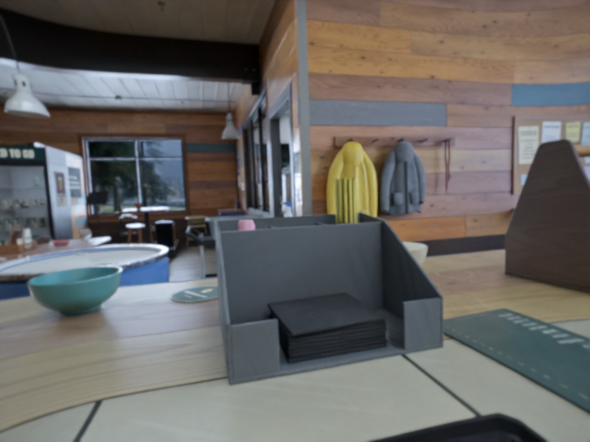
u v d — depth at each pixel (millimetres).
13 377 376
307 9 2927
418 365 357
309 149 3009
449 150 3309
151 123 7901
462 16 3331
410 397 302
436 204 3388
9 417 315
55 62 3966
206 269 5715
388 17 3129
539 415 281
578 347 386
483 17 3392
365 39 3082
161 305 581
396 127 3220
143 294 652
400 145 3092
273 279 464
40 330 493
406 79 3215
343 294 475
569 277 593
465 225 3498
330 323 374
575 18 3648
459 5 3313
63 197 5376
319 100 3005
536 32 3560
